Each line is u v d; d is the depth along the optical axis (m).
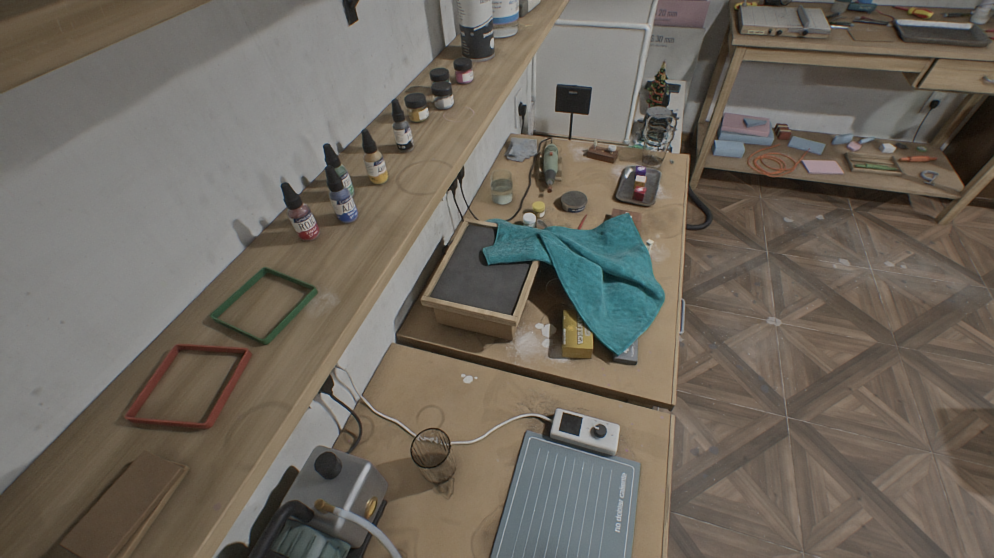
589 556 0.665
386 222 0.541
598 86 1.521
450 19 0.920
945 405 1.672
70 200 0.350
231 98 0.468
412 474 0.762
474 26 0.807
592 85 1.525
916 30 1.934
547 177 1.261
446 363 0.909
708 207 2.513
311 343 0.424
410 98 0.684
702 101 2.767
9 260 0.322
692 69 2.531
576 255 0.951
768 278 2.137
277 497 0.683
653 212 1.199
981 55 1.756
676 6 2.386
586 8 1.480
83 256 0.366
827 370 1.793
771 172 2.411
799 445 1.598
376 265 0.491
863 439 1.602
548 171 1.273
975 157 2.305
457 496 0.735
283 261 0.503
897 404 1.683
